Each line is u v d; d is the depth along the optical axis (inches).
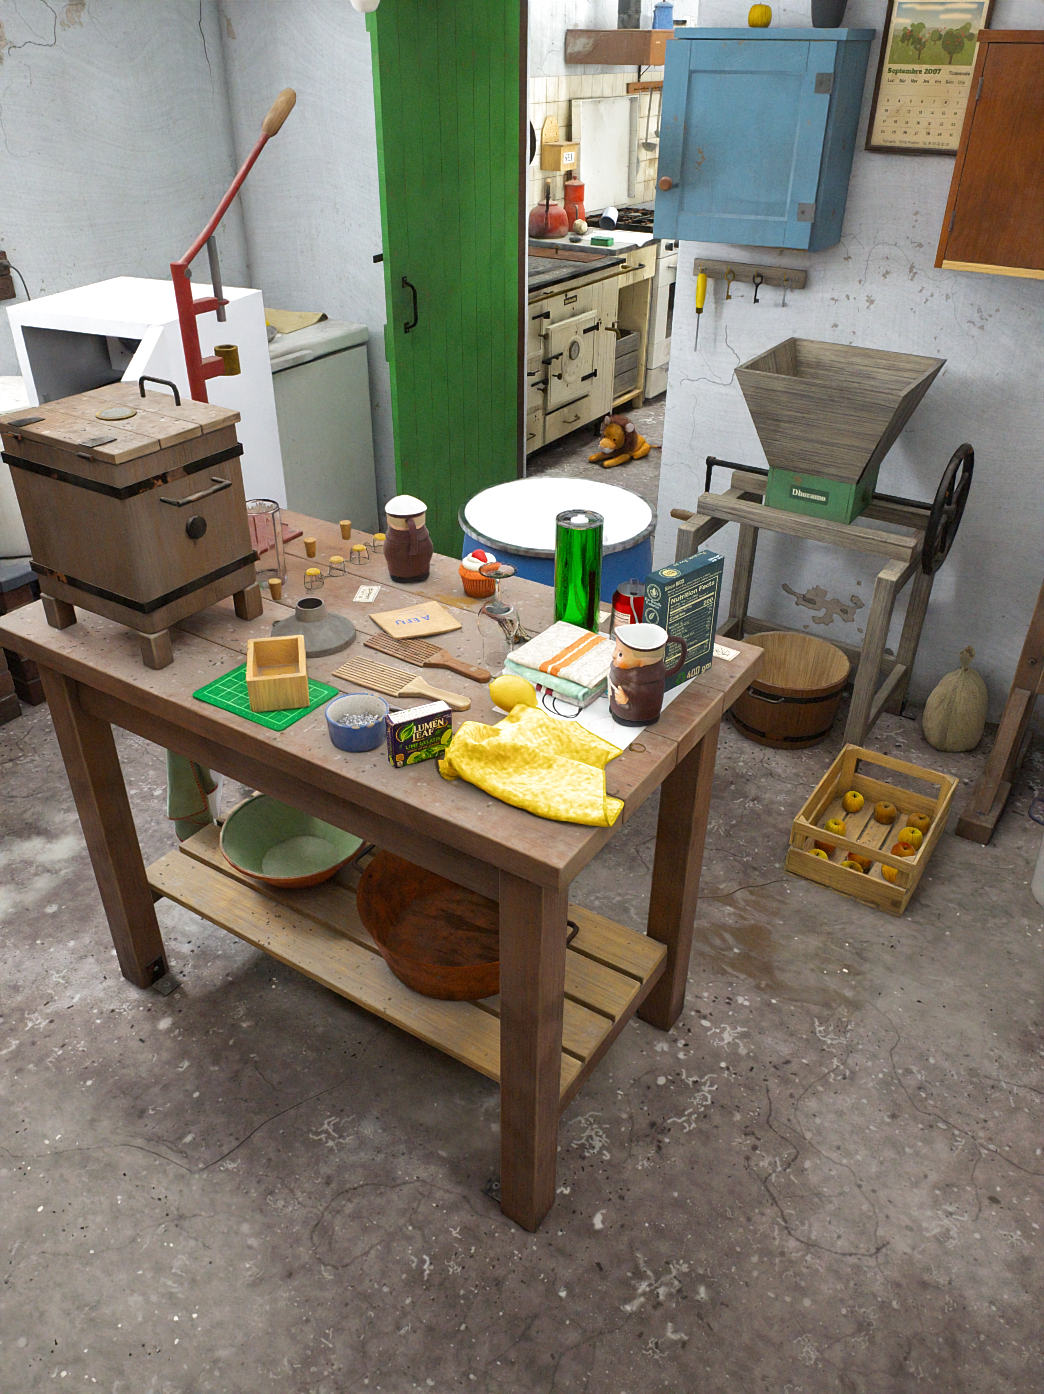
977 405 106.33
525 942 55.83
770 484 105.49
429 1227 69.71
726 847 102.41
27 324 97.44
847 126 98.61
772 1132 75.90
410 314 125.71
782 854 101.59
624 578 92.64
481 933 79.13
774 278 111.06
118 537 60.29
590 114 207.66
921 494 113.32
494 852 51.71
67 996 86.07
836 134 96.87
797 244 100.78
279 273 148.50
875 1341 63.81
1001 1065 81.01
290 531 81.34
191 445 61.33
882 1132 75.99
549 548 90.38
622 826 105.05
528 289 166.73
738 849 102.16
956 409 107.57
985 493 109.69
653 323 213.02
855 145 101.96
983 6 91.15
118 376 110.84
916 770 103.31
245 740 59.30
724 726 120.37
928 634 119.96
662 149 100.88
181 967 88.78
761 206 100.41
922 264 103.38
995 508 109.81
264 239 147.27
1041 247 90.04
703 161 100.19
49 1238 68.91
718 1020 84.49
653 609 59.49
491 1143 74.97
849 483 100.94
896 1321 64.81
